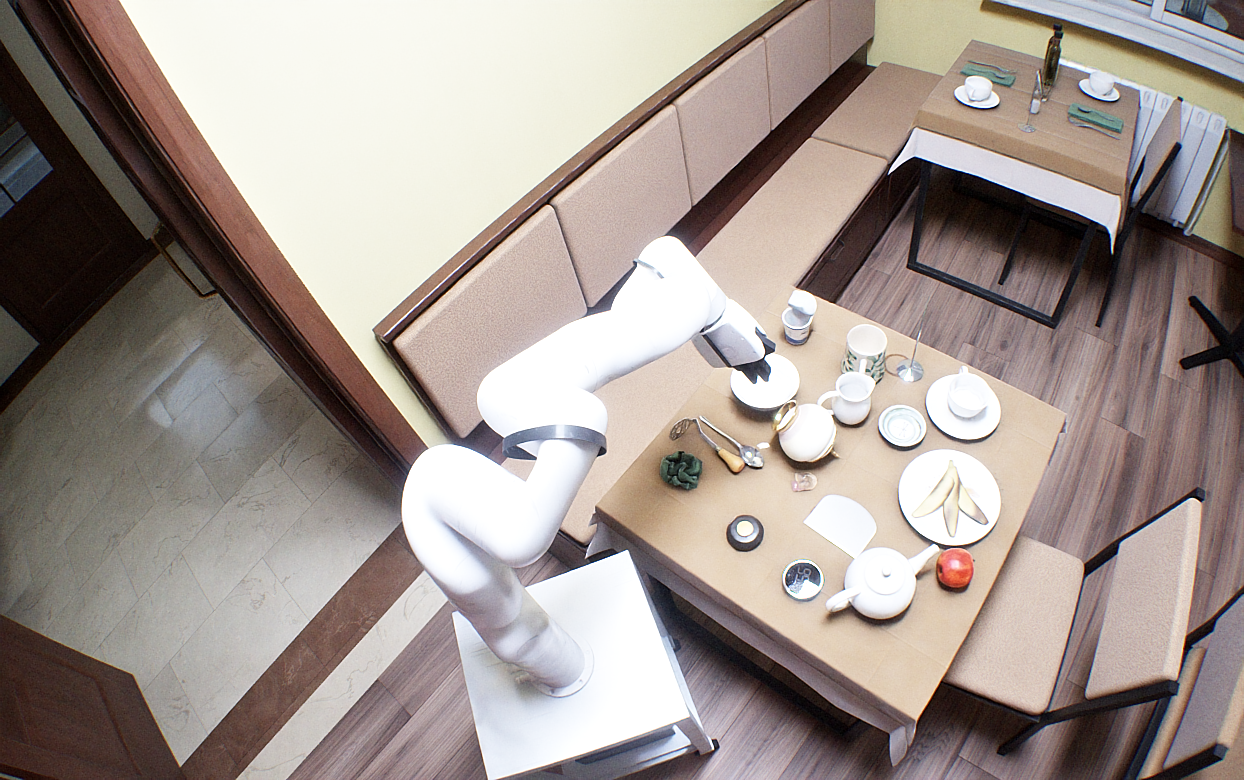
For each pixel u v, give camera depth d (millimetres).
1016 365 2062
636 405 1740
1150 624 827
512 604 770
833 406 1220
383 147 1171
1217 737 637
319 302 1211
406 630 1957
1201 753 665
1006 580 1234
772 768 1499
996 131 1725
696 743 1301
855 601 975
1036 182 1740
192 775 1730
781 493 1181
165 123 815
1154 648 782
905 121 2313
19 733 1155
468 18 1172
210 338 3207
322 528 2270
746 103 1980
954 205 2618
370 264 1271
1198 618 1377
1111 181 1541
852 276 2479
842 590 1043
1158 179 1531
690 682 1692
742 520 1143
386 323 1323
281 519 2336
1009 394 1189
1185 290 2061
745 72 1896
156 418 2908
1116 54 1899
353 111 1083
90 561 2413
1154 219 2240
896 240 2554
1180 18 1616
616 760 1408
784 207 2116
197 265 1630
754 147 2146
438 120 1240
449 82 1215
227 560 2266
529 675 1048
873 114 2378
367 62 1056
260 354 2999
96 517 2577
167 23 750
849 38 2382
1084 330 2077
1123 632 900
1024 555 1255
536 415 623
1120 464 1740
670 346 760
